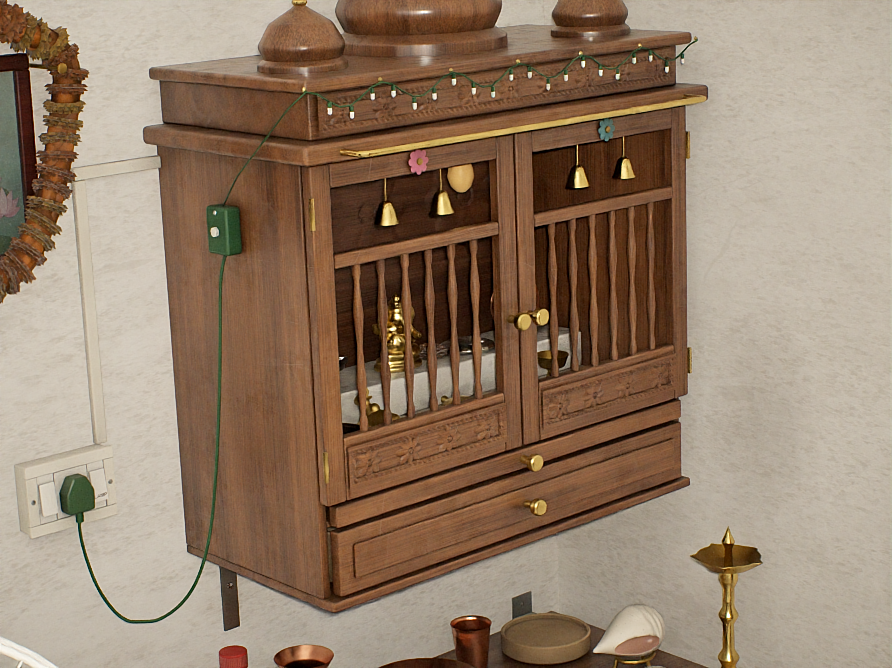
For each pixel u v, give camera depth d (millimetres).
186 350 2308
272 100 2101
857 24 2285
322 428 2131
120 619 2347
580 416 2405
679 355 2522
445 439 2253
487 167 2627
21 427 2211
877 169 2303
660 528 2692
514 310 2302
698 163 2513
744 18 2411
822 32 2325
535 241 2698
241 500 2279
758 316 2485
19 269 2108
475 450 2288
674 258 2486
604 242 2597
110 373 2282
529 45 2331
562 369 2648
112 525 2317
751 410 2524
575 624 2736
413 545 2245
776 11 2371
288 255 2116
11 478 2212
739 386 2532
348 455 2159
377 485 2196
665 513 2679
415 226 2557
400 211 2533
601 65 2308
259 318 2180
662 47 2420
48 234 2128
